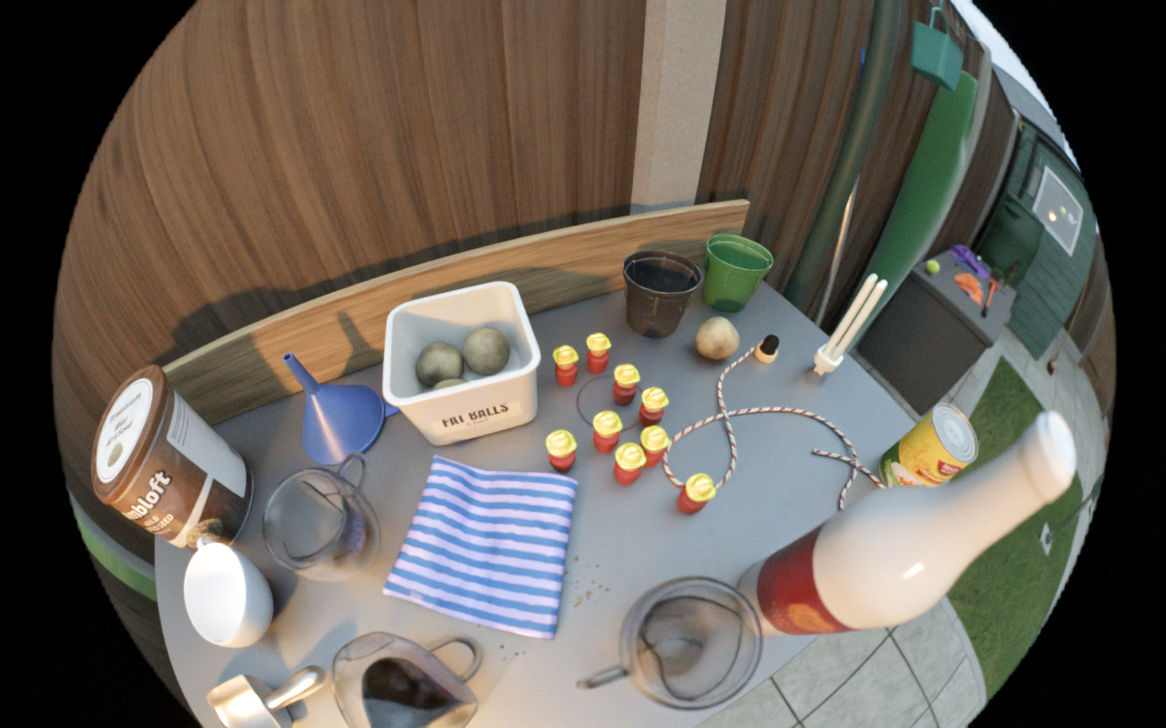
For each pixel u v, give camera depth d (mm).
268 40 189
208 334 369
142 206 205
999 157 1290
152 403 188
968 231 1838
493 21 298
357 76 274
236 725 113
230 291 355
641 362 453
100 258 178
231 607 209
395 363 331
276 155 291
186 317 331
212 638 151
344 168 345
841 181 509
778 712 675
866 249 1110
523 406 357
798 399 414
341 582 263
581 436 381
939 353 1212
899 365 1438
